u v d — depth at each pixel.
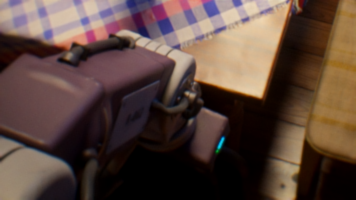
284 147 1.843
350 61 1.455
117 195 1.700
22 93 0.412
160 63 0.553
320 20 1.996
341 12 1.510
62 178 0.365
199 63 1.146
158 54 0.579
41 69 0.431
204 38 1.163
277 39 1.160
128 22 1.180
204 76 1.136
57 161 0.367
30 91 0.415
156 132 0.638
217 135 0.711
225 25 1.172
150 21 1.179
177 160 1.249
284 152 1.838
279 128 1.865
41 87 0.419
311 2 2.020
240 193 1.419
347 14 1.508
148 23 1.178
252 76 1.133
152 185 1.507
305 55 1.952
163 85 0.568
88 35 1.170
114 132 0.484
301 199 1.785
